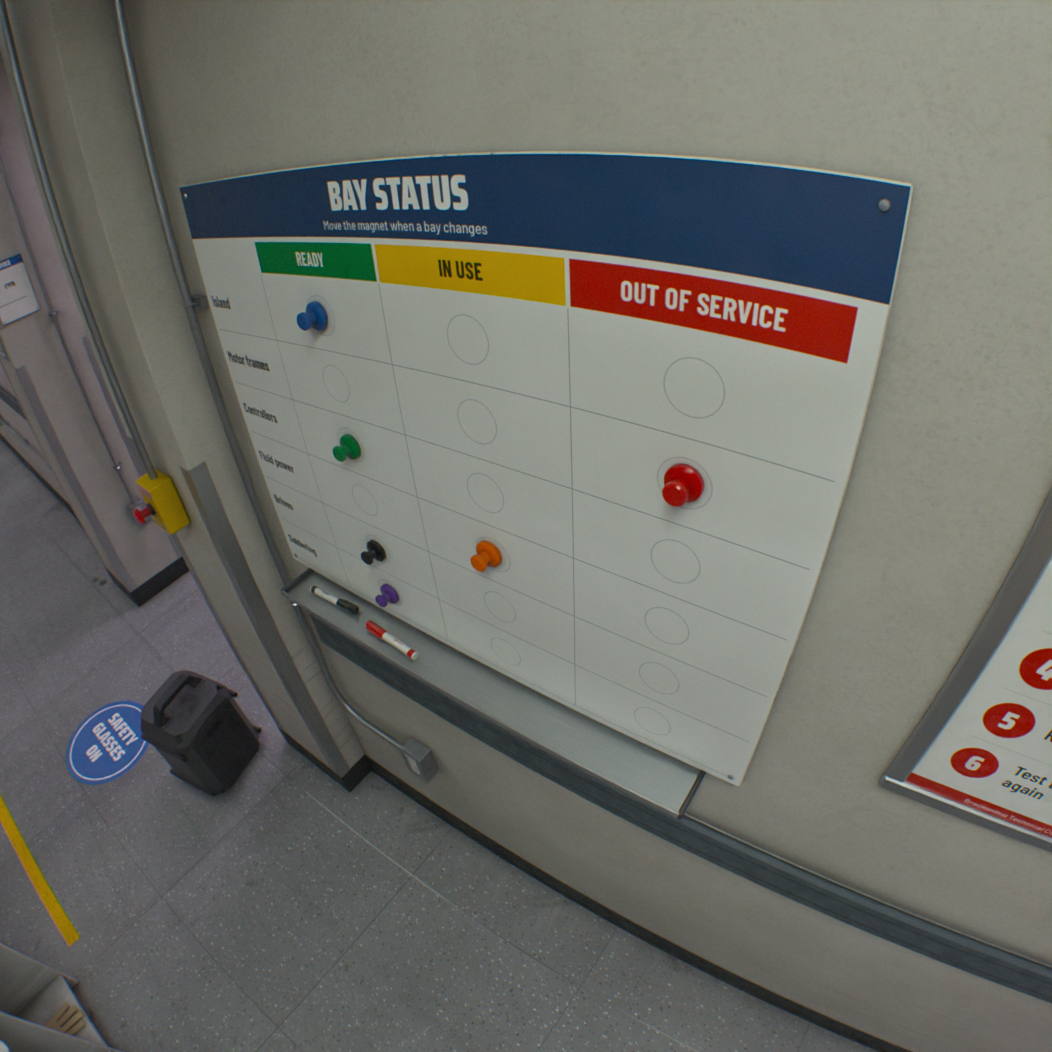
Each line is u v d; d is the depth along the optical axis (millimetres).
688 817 967
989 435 413
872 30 307
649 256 491
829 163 377
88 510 2340
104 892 1578
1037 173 298
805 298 436
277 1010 1349
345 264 701
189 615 2647
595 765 897
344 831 1822
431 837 1810
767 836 889
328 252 706
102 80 713
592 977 1443
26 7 621
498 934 1554
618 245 500
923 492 473
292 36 555
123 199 831
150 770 1976
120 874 1636
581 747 924
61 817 1781
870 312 412
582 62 429
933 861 701
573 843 1355
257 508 1236
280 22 550
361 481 952
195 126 729
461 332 660
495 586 896
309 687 1634
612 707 901
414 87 522
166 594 2768
